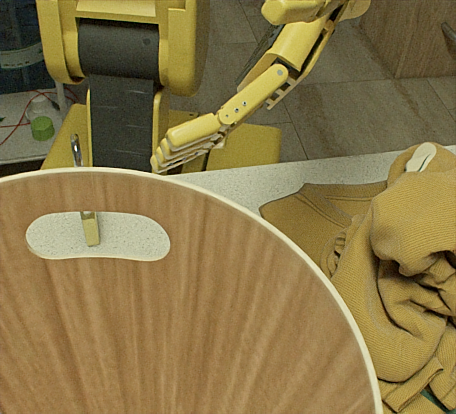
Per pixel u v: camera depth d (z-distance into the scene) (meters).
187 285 0.338
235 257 0.304
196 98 2.006
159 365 0.401
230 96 2.022
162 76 0.815
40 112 1.730
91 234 0.621
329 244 0.585
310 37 0.357
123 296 0.359
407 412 0.487
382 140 1.913
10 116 1.714
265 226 0.279
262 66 0.372
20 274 0.331
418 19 1.952
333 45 2.271
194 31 0.747
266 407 0.338
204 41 0.855
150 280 0.346
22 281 0.335
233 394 0.370
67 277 0.345
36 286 0.342
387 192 0.476
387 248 0.467
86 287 0.353
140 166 0.912
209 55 2.179
